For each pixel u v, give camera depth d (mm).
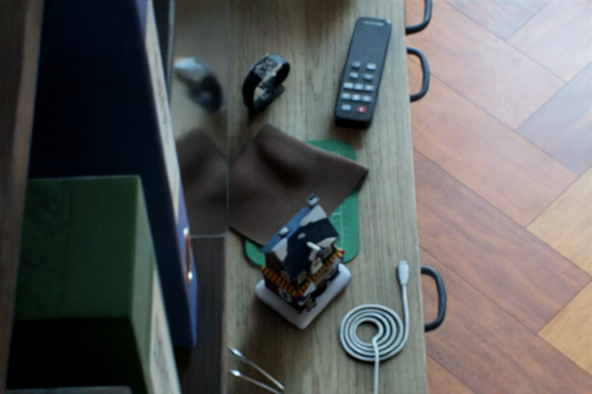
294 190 2053
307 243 1885
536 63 2843
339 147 2092
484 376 2503
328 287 1963
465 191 2697
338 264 1938
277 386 1905
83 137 890
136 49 837
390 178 2066
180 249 982
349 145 2093
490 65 2844
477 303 2576
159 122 893
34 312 696
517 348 2528
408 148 2092
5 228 653
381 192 2055
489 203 2682
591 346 2526
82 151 900
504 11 2911
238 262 2003
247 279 1989
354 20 2215
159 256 978
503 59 2850
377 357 1910
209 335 1063
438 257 2626
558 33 2879
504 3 2922
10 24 712
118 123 882
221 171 1878
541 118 2776
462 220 2665
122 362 719
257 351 1932
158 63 898
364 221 2031
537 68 2837
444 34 2886
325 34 2202
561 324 2550
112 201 726
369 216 2035
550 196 2686
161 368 789
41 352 711
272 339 1941
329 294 1960
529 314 2562
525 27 2889
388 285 1978
